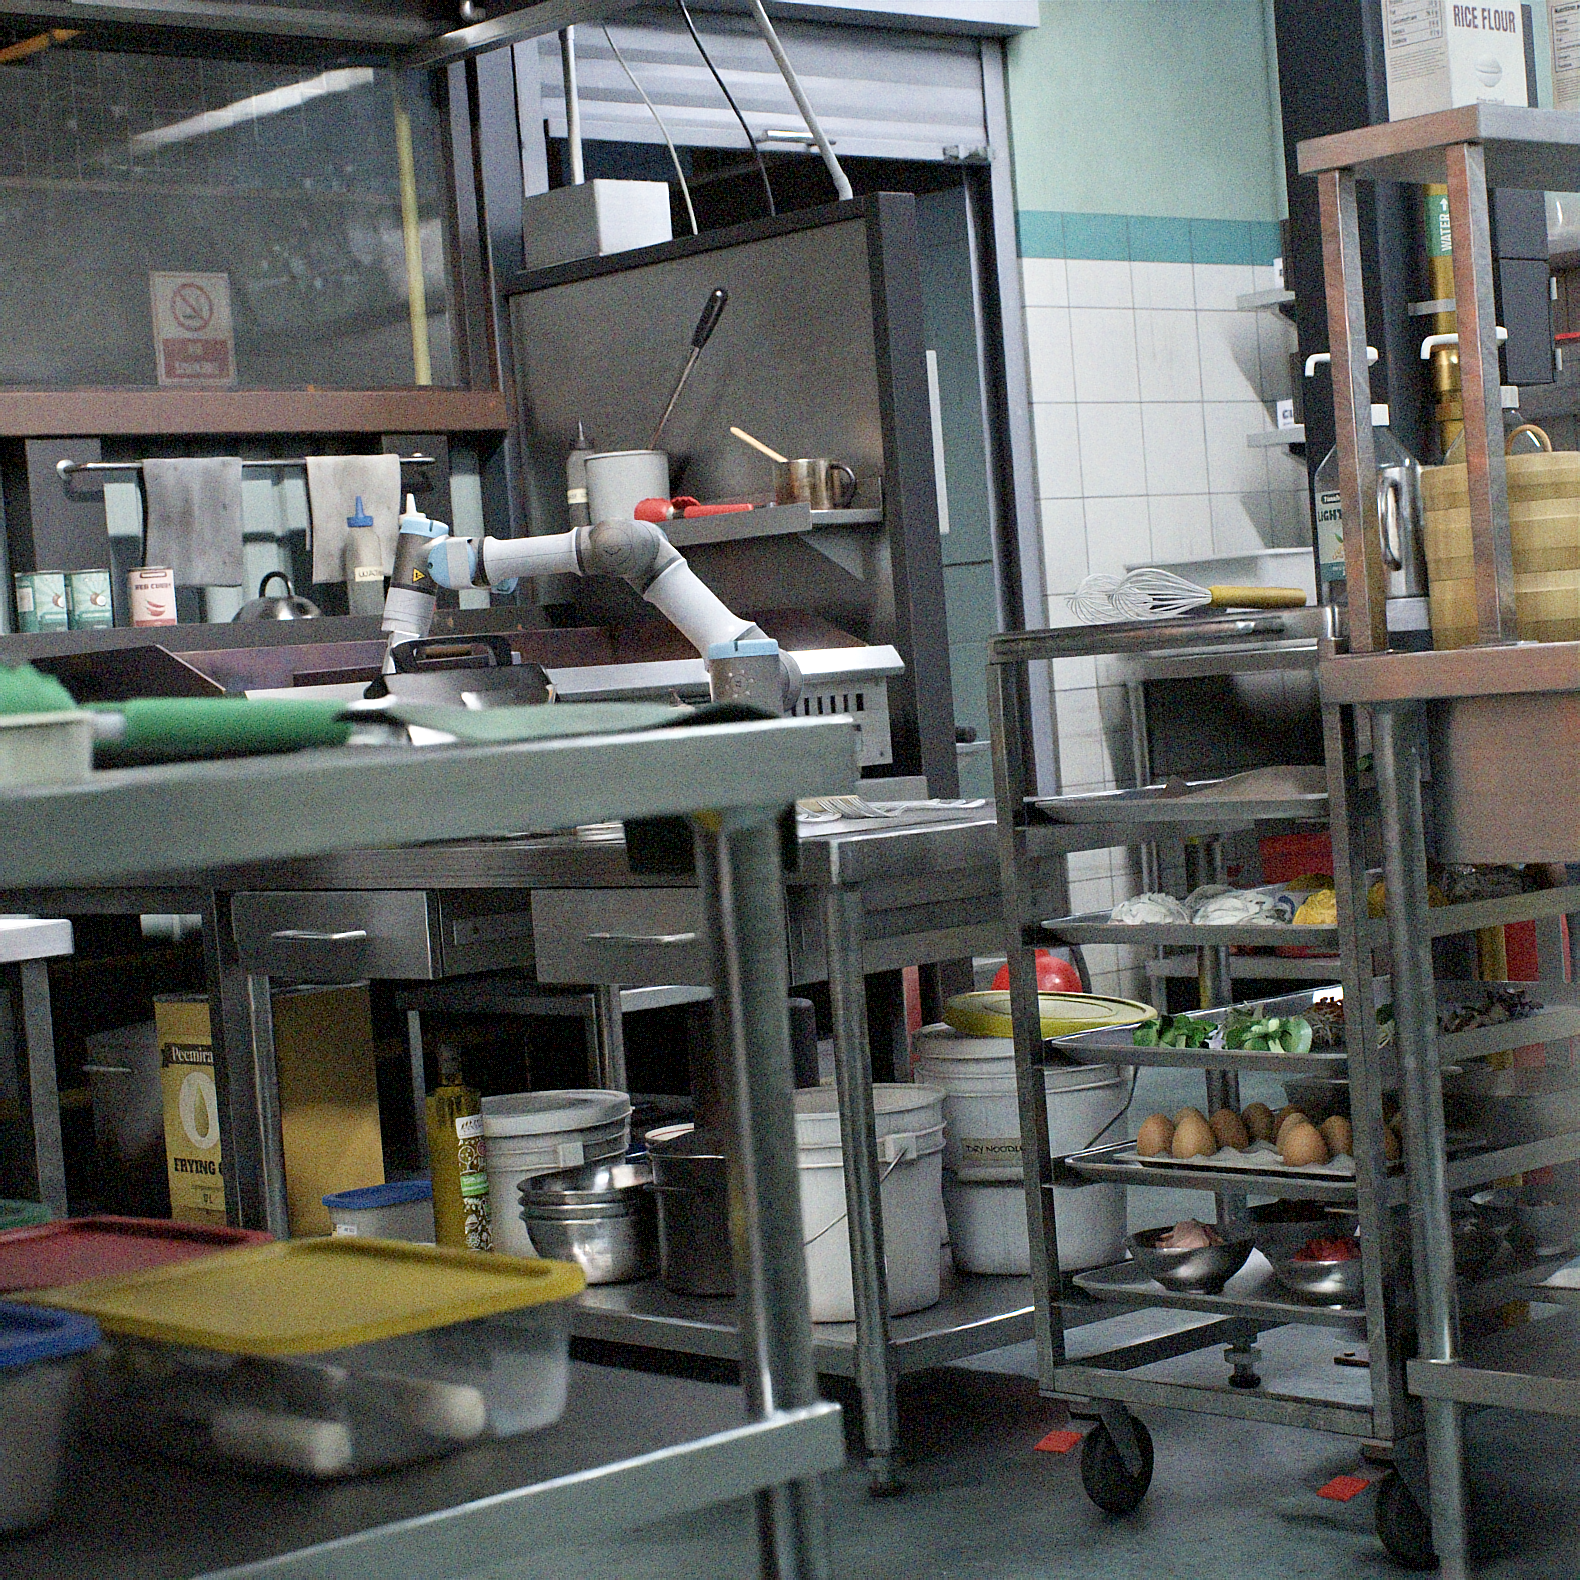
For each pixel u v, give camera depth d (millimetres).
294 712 1807
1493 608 2893
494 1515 1584
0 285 8182
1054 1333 3410
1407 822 3000
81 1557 1534
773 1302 1713
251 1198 4540
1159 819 3284
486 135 6129
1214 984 3952
